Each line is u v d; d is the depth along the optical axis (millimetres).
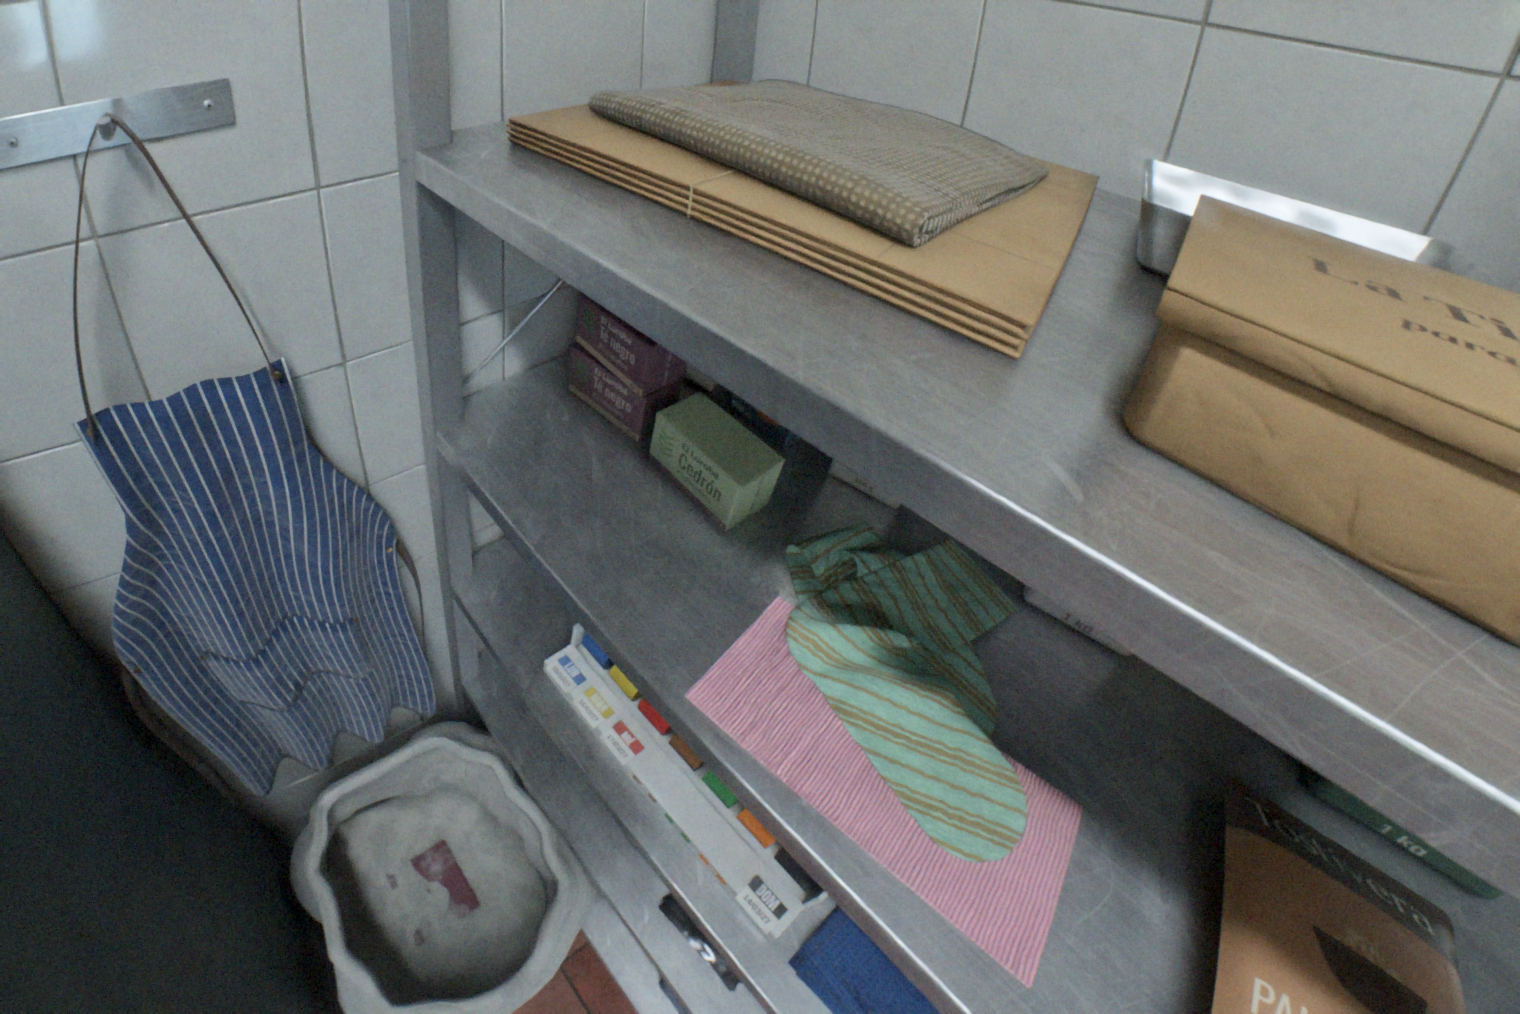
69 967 216
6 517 460
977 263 267
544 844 684
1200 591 108
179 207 427
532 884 789
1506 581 64
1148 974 142
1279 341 117
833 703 335
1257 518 123
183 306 507
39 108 395
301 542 601
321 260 570
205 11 442
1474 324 98
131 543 483
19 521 468
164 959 312
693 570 474
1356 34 238
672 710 358
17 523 467
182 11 432
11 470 453
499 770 805
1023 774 256
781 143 367
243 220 515
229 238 513
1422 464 83
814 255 311
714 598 445
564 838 670
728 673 375
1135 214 367
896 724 310
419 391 670
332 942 541
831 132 416
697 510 539
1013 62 484
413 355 668
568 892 611
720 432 550
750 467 504
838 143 386
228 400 510
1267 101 299
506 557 838
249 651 591
